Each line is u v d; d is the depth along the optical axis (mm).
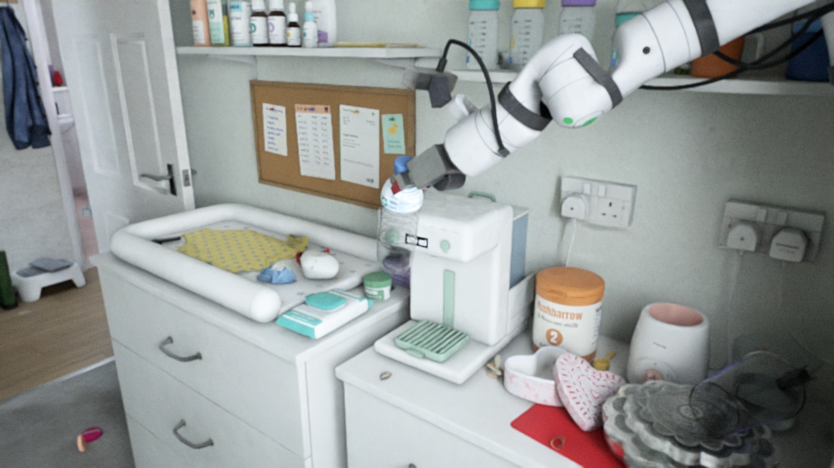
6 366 2658
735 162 1001
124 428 2232
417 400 992
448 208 1038
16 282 3337
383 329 1298
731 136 995
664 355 961
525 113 659
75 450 2109
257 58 1722
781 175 963
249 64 1725
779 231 940
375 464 1109
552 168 1218
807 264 973
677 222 1087
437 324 1162
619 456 817
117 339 1633
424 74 738
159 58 1784
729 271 1052
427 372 1078
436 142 1390
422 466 1025
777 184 970
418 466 1031
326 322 1140
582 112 618
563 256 1255
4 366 2658
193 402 1428
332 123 1575
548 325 1091
